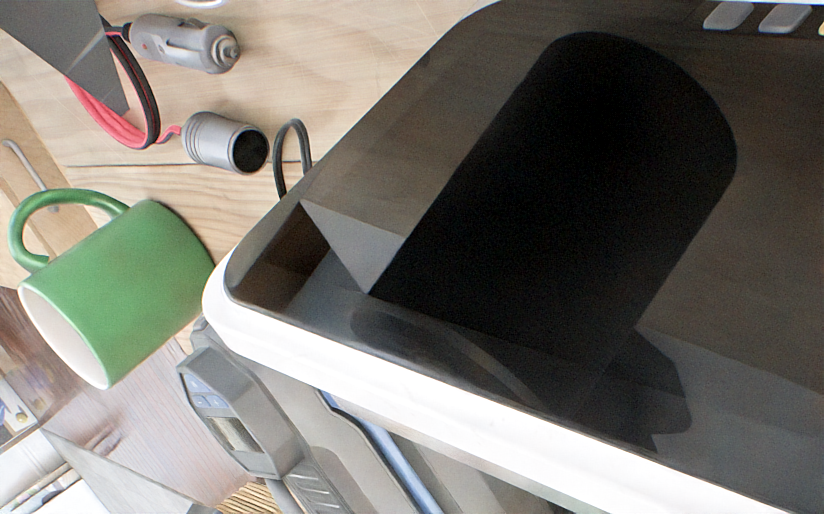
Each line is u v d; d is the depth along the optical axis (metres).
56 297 0.627
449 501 0.477
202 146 0.526
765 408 0.181
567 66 0.268
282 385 0.439
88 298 0.631
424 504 0.473
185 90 0.551
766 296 0.196
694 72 0.245
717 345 0.194
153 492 5.039
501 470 0.252
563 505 0.244
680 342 0.198
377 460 0.460
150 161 0.640
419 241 0.249
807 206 0.205
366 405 0.243
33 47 0.113
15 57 0.673
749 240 0.206
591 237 0.226
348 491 0.462
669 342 0.199
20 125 1.739
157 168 0.644
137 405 4.157
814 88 0.225
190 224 0.662
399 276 0.245
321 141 0.495
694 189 0.221
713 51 0.247
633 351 0.201
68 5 0.112
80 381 4.534
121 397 4.243
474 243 0.241
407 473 0.466
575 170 0.241
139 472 4.952
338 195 0.275
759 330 0.192
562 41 0.276
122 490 5.524
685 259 0.210
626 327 0.206
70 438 5.535
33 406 5.636
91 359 0.699
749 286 0.199
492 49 0.287
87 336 0.631
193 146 0.531
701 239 0.212
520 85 0.271
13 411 5.733
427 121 0.279
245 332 0.264
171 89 0.561
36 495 6.005
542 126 0.257
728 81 0.238
